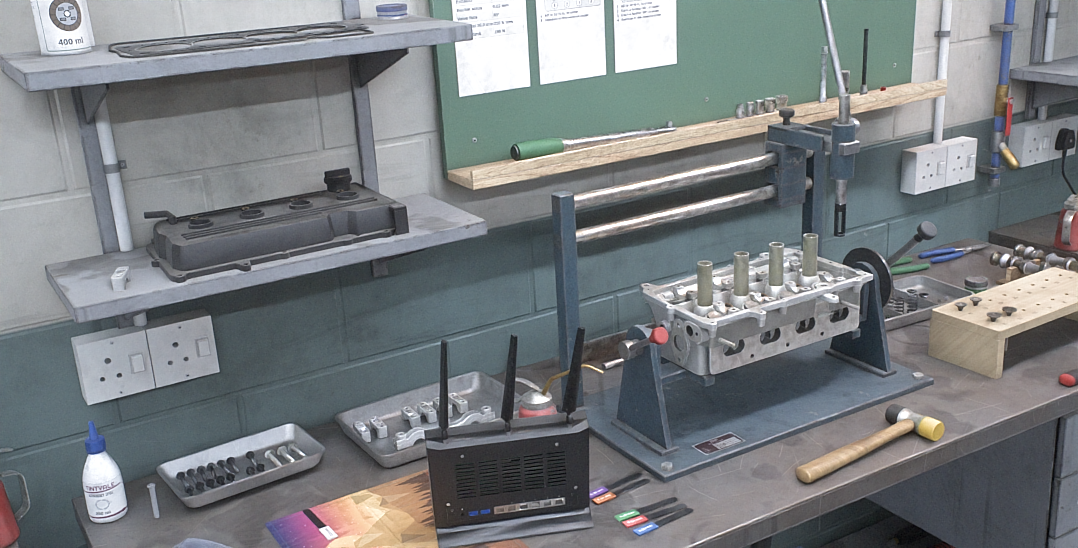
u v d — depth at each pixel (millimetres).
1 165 1695
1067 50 2930
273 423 2028
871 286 2102
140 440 1910
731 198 2130
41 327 1784
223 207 1881
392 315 2099
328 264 1732
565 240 1947
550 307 2284
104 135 1736
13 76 1547
